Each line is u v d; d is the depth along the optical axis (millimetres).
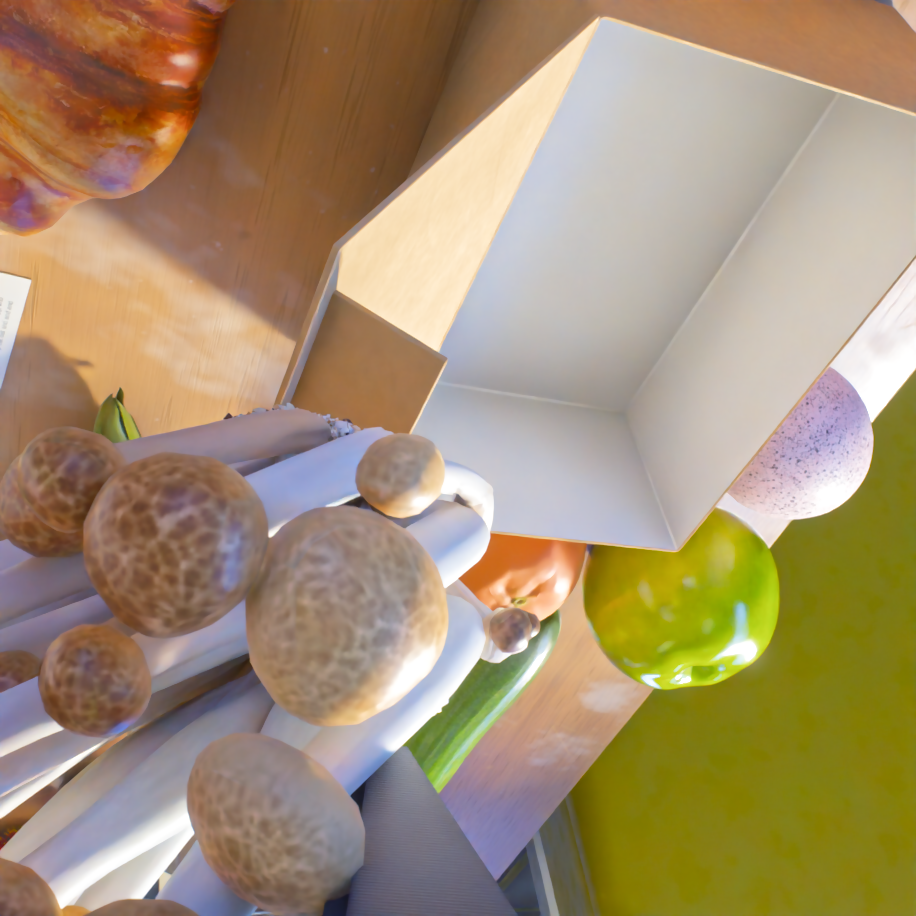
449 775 536
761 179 368
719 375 388
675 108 342
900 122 323
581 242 374
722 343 389
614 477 413
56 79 260
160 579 84
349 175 340
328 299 160
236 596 87
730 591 444
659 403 421
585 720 633
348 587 88
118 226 339
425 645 92
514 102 205
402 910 88
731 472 376
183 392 394
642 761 1036
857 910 950
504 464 395
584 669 590
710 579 443
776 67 259
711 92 340
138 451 101
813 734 1050
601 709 627
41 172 282
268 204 343
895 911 949
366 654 88
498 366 410
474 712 515
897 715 1060
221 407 402
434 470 99
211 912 99
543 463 404
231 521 85
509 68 282
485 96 294
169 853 124
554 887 1508
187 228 344
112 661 94
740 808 1007
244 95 315
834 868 972
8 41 257
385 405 168
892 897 956
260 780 89
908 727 1052
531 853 2274
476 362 407
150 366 382
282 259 359
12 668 112
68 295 355
